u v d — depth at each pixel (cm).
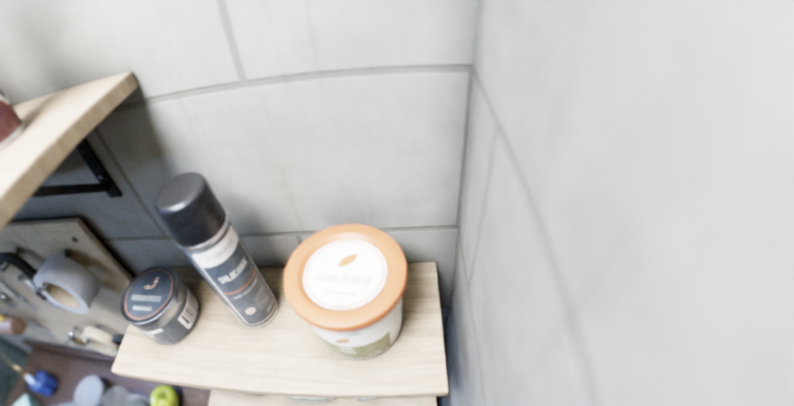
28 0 20.0
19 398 77.5
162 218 28.7
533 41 15.7
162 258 50.4
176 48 27.0
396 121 35.1
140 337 42.3
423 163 39.2
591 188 11.6
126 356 39.9
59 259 42.2
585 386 11.7
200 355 41.2
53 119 21.6
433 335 44.2
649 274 8.3
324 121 34.5
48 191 27.7
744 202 5.1
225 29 26.5
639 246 8.8
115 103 25.7
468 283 40.3
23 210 40.1
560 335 14.4
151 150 35.0
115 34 24.7
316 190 41.4
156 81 29.0
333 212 44.2
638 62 8.1
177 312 40.3
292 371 40.5
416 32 28.4
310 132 35.4
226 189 40.4
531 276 18.4
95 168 35.4
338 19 27.1
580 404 12.0
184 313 41.7
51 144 18.8
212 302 47.3
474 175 34.1
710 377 5.7
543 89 15.2
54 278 40.0
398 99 33.2
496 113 24.2
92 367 90.8
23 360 101.3
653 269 8.2
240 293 38.7
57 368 88.2
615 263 10.1
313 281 35.8
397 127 35.6
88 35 24.0
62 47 24.2
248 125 34.1
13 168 16.5
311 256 38.2
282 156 37.4
